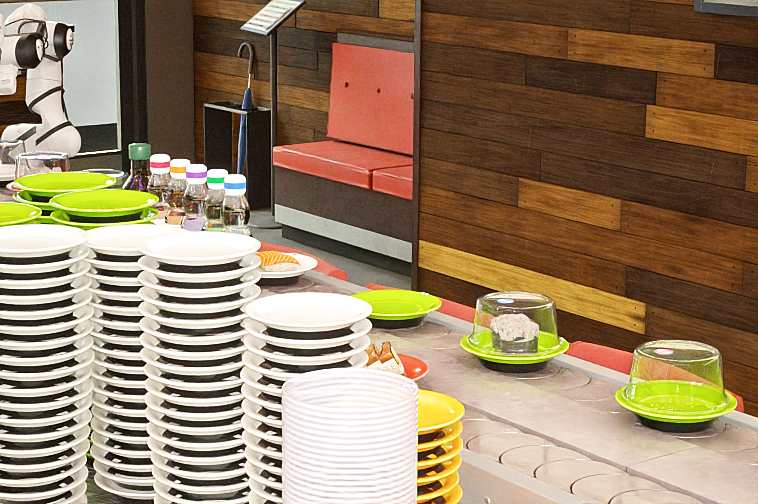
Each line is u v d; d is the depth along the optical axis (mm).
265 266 2737
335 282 2740
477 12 5469
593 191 5129
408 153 7595
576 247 5227
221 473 2014
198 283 1964
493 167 5498
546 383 2211
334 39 8199
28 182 2446
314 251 7767
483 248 5591
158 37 9154
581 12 5076
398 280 7214
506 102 5410
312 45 8363
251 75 8849
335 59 8022
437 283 5826
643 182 4951
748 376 4713
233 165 9119
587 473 1876
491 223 5547
